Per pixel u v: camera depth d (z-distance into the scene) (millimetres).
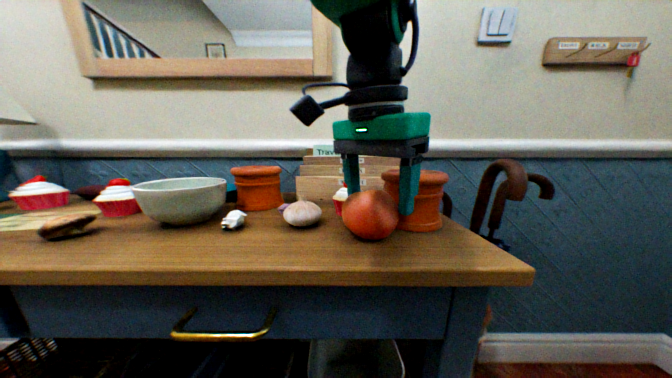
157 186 319
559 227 608
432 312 221
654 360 722
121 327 228
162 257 207
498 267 190
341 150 246
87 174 571
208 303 219
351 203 231
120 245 234
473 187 577
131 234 266
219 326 227
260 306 220
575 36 481
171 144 528
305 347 638
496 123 532
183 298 218
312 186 409
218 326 227
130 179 574
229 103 522
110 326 228
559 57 479
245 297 217
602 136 540
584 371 697
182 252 218
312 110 170
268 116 530
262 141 534
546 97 515
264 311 222
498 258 206
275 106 523
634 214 597
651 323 701
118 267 190
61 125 537
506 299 677
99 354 605
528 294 671
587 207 592
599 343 709
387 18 157
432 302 218
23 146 528
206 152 537
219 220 322
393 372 427
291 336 231
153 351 545
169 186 336
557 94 513
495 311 690
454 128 536
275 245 234
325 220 322
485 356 720
